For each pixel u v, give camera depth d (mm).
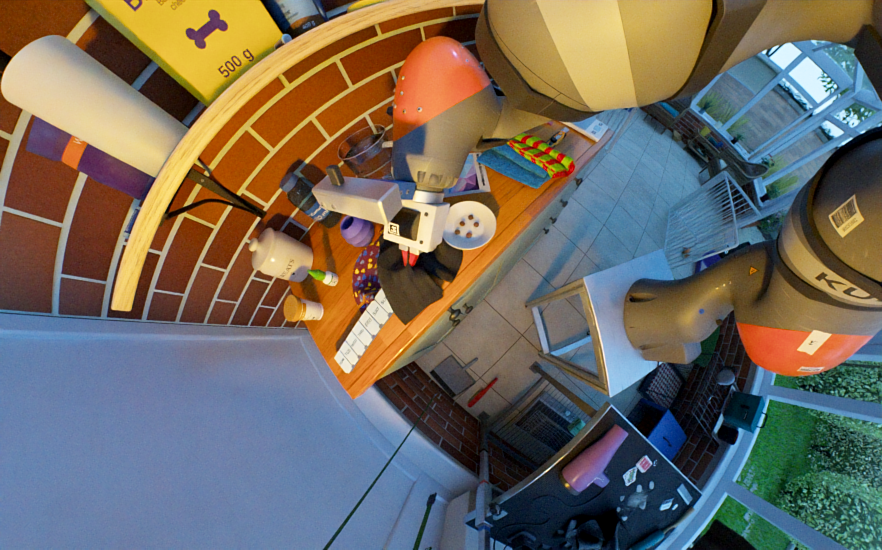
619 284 444
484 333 1178
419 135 160
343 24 60
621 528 194
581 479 236
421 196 217
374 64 209
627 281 443
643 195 1347
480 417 1042
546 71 60
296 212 343
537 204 368
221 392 177
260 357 350
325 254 381
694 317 215
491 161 389
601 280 452
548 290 1210
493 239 356
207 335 208
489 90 146
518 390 1073
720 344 736
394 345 322
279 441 228
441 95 131
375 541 166
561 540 217
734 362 543
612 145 1338
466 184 391
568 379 1058
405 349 337
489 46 62
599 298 441
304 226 388
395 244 328
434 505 366
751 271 102
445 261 344
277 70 57
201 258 166
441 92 128
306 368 507
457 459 559
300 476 199
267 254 243
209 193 133
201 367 161
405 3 68
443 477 474
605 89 55
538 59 54
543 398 1015
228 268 237
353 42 146
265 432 214
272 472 157
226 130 105
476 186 387
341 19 55
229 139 118
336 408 485
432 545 219
